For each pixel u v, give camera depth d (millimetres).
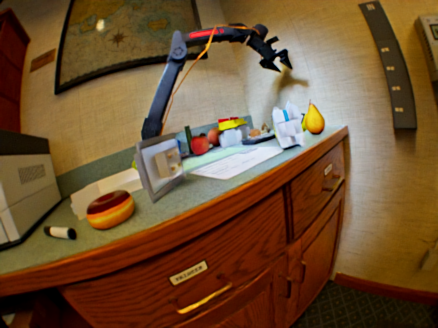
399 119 318
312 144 385
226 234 254
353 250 614
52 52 322
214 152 614
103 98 569
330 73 549
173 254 205
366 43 353
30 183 193
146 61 641
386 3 172
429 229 218
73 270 102
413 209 316
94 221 167
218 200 222
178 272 206
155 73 704
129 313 152
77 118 498
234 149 574
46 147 335
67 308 226
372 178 505
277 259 344
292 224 365
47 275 70
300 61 644
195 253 224
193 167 451
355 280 578
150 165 259
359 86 460
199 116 851
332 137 437
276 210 320
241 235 272
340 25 407
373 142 474
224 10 872
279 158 340
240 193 241
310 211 407
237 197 238
